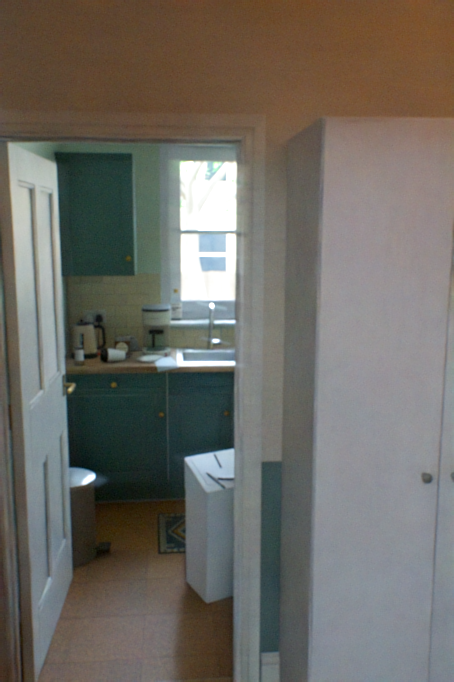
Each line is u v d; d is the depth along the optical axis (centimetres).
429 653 193.5
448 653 193.6
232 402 410.3
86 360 414.8
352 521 184.0
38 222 260.6
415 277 173.6
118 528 385.3
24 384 236.7
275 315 223.0
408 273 173.3
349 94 212.7
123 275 414.9
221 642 280.8
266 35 207.5
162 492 423.2
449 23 211.7
